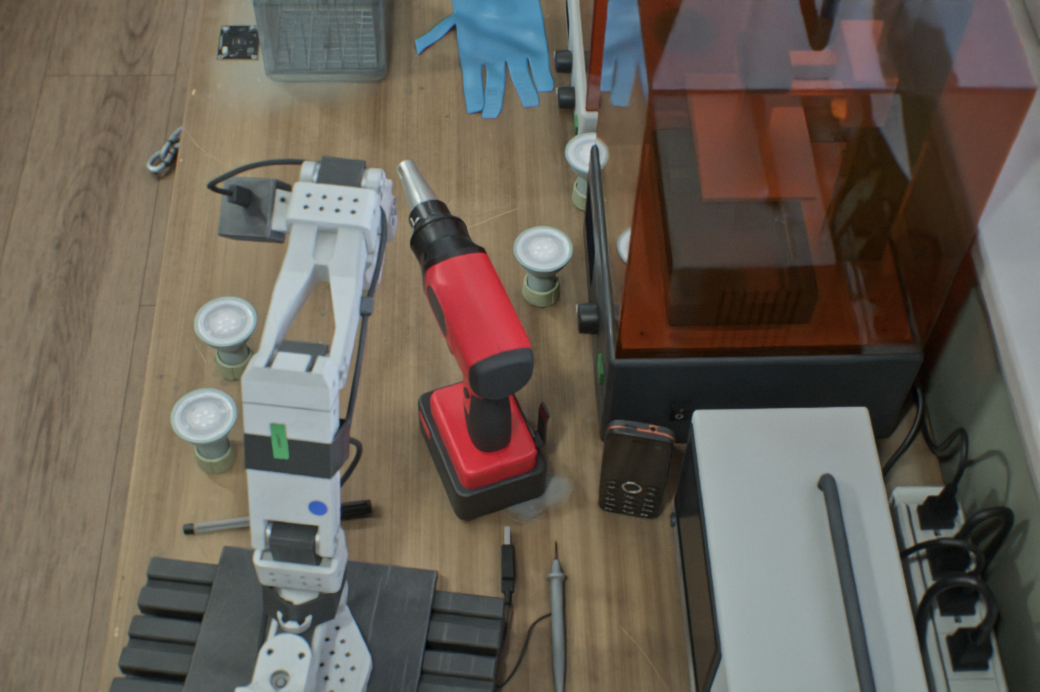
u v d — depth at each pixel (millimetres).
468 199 1283
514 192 1290
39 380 2044
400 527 1083
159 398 1145
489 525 1087
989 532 1070
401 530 1082
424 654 977
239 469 1109
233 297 1130
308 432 818
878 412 1101
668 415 1091
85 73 2418
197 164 1297
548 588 1058
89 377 2051
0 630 1816
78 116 2357
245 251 1238
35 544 1890
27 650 1801
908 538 1055
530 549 1076
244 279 1220
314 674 907
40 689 1772
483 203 1281
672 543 1084
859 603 874
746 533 916
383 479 1108
